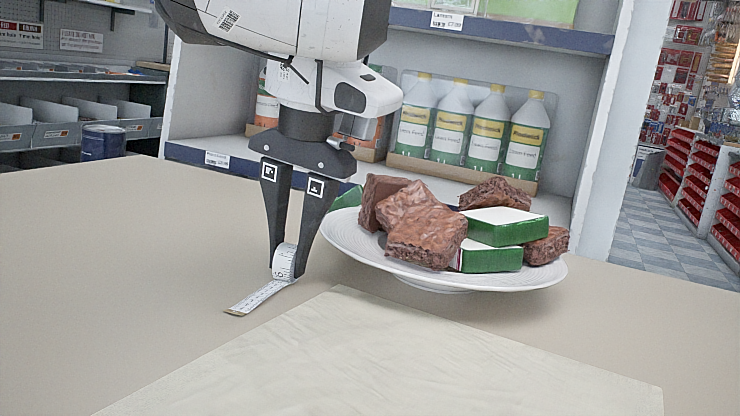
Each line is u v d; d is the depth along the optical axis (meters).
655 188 8.752
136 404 0.399
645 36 1.327
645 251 4.862
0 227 0.678
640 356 0.604
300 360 0.490
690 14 8.688
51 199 0.809
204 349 0.485
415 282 0.684
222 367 0.461
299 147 0.587
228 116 1.555
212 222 0.821
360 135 0.627
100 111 3.550
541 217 0.712
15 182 0.861
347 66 0.546
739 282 4.376
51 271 0.585
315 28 0.435
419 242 0.643
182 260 0.667
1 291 0.527
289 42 0.447
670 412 0.501
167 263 0.652
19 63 3.139
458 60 1.469
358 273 0.714
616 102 1.369
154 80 3.948
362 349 0.526
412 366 0.510
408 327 0.585
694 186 6.337
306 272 0.690
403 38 1.504
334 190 0.604
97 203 0.824
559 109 1.412
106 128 1.592
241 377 0.451
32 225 0.701
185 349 0.480
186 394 0.419
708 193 5.616
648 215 6.491
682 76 8.894
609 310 0.723
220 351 0.484
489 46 1.440
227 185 1.043
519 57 1.421
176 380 0.434
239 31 0.439
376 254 0.682
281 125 0.580
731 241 5.038
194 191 0.968
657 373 0.572
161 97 4.090
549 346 0.594
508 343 0.585
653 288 0.838
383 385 0.472
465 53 1.461
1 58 3.200
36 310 0.504
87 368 0.432
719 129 6.465
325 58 0.467
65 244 0.659
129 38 4.076
